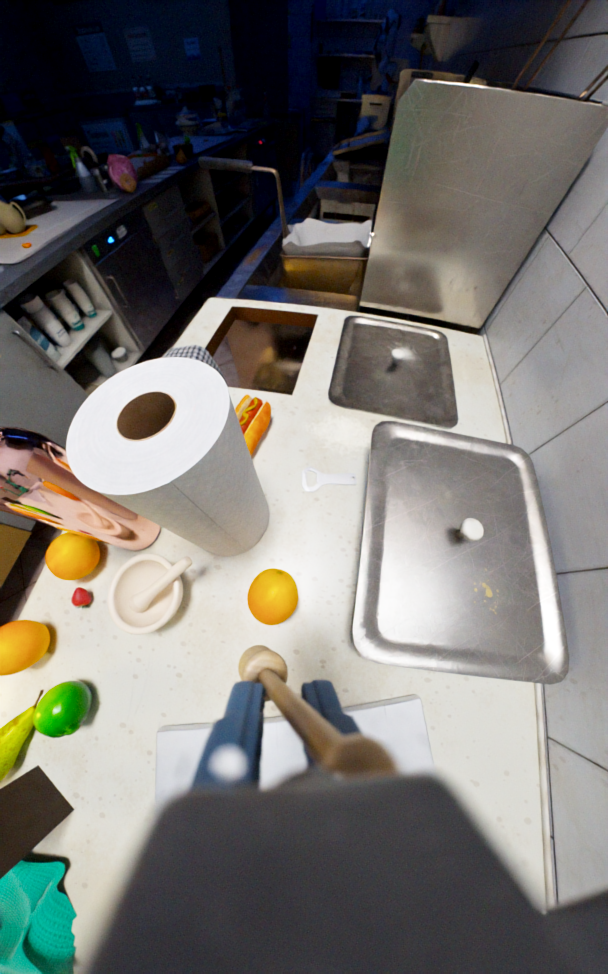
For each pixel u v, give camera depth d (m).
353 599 0.330
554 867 0.207
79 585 0.330
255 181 2.307
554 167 0.315
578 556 0.272
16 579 1.168
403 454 0.349
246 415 0.390
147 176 1.343
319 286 0.724
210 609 0.323
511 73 0.553
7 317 0.813
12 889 0.190
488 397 0.483
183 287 1.755
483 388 0.493
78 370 1.485
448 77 1.212
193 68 3.171
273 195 2.838
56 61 3.182
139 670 0.290
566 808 0.214
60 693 0.241
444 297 0.528
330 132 4.009
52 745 0.252
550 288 0.371
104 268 1.121
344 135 4.087
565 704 0.245
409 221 0.421
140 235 1.262
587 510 0.271
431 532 0.304
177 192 1.435
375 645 0.250
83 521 0.234
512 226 0.390
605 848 0.176
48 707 0.228
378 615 0.266
